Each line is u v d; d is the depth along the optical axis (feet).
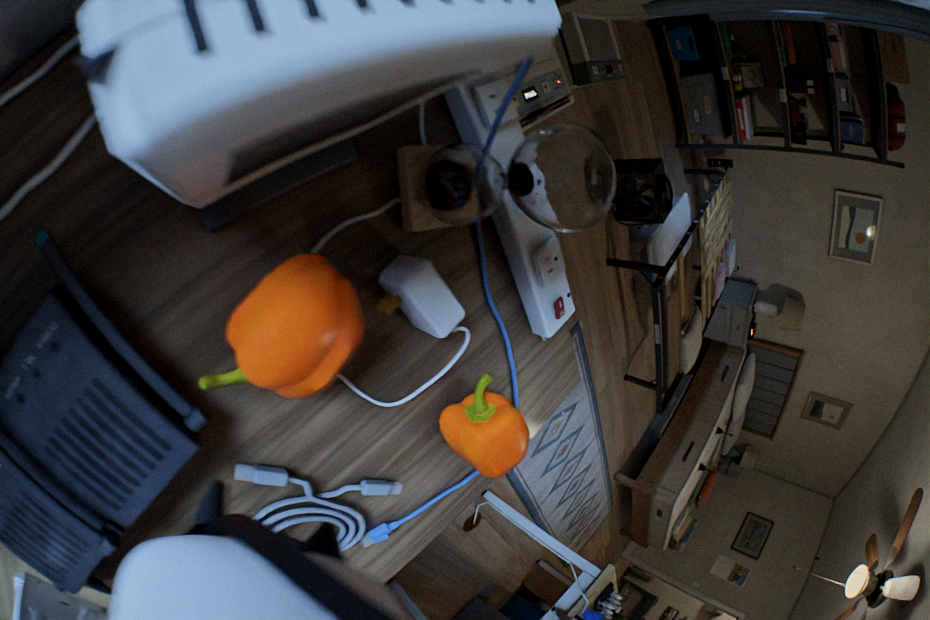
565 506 7.489
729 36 5.388
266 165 0.455
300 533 0.887
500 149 0.956
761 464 12.649
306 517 0.864
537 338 1.373
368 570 1.077
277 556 0.178
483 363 1.214
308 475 0.881
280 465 0.825
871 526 4.646
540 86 2.229
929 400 3.776
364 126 0.607
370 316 0.921
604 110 5.479
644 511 8.954
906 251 4.462
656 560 12.246
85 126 0.389
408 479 1.110
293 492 0.858
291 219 0.746
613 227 6.221
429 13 0.213
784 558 8.973
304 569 0.180
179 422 0.583
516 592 7.337
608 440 8.116
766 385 10.506
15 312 0.352
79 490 0.403
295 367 0.580
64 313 0.388
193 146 0.165
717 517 12.381
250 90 0.166
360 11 0.183
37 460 0.334
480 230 1.063
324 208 0.789
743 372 9.858
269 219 0.714
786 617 6.822
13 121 0.260
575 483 7.491
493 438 1.000
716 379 10.054
